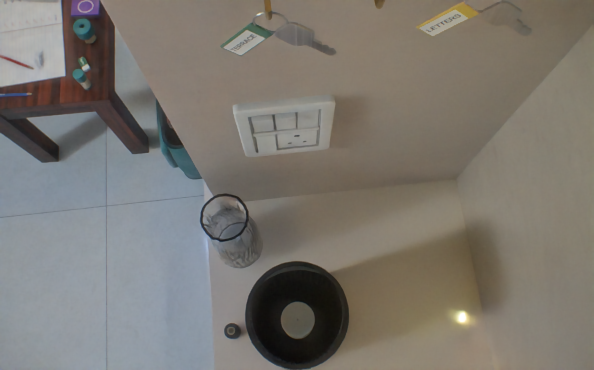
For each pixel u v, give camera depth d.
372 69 0.555
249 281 0.929
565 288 0.624
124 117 1.642
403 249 0.945
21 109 1.474
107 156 1.897
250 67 0.524
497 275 0.829
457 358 0.891
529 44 0.542
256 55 0.504
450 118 0.705
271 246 0.947
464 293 0.922
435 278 0.930
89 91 1.475
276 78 0.550
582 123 0.554
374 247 0.946
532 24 0.506
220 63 0.510
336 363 0.889
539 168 0.657
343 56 0.524
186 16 0.436
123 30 0.444
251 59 0.510
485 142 0.810
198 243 1.805
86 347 1.708
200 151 0.717
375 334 0.903
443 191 0.976
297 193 0.958
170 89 0.547
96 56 1.507
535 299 0.706
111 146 1.908
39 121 1.937
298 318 0.813
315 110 0.615
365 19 0.468
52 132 1.925
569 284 0.614
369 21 0.472
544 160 0.642
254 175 0.836
